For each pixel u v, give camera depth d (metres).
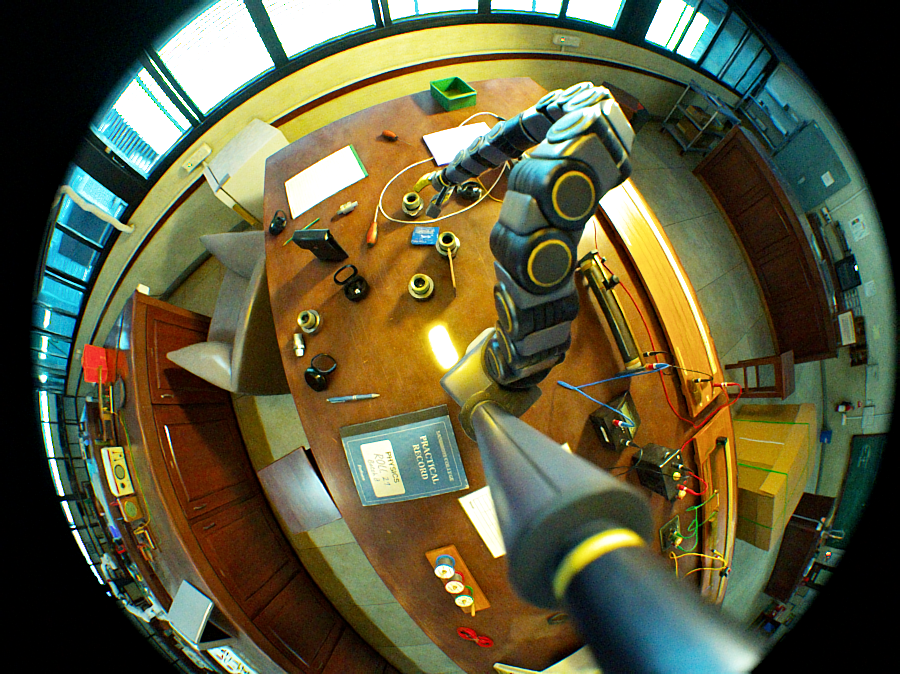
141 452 0.549
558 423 0.609
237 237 0.872
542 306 0.230
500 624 0.511
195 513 0.698
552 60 1.175
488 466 0.151
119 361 0.612
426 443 0.589
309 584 1.157
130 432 0.558
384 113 0.765
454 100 0.713
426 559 0.553
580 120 0.143
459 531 0.568
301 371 0.624
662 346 0.637
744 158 1.086
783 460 0.681
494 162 0.380
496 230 0.226
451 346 0.635
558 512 0.063
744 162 1.112
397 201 0.695
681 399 0.615
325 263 0.667
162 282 1.390
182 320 1.097
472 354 0.446
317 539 1.335
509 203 0.200
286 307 0.649
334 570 1.297
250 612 0.573
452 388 0.438
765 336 1.560
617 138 0.158
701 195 1.772
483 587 0.538
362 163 0.721
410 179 0.707
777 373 0.953
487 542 0.560
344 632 1.043
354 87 1.050
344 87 1.017
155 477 0.547
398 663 1.116
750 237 1.483
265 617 0.632
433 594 0.533
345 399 0.606
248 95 0.694
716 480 0.541
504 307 0.239
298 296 0.653
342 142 0.742
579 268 0.667
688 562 0.520
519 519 0.073
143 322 0.744
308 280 0.660
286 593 0.921
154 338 0.821
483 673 0.455
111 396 0.561
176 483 0.673
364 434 0.591
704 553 0.496
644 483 0.554
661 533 0.548
